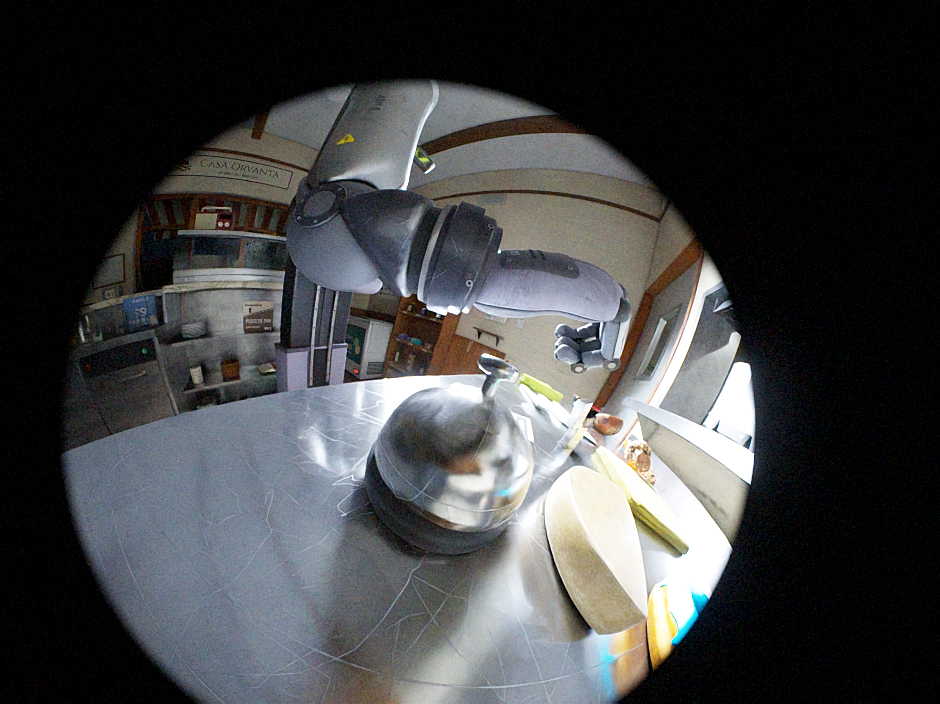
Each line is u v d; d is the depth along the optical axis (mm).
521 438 65
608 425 372
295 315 427
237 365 914
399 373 2400
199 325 601
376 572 56
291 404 127
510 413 69
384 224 50
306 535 59
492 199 1027
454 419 62
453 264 59
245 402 113
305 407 129
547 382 1402
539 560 69
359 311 2784
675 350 248
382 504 70
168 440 60
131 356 263
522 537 80
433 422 62
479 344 1760
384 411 155
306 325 476
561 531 70
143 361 322
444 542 61
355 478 90
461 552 66
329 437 110
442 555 67
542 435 214
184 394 661
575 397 482
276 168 631
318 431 112
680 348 221
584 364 86
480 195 1068
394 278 75
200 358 790
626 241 458
